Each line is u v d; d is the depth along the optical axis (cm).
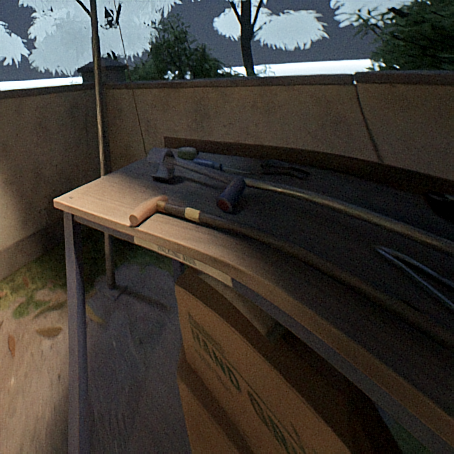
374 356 42.9
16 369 128.3
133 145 235.0
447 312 52.0
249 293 50.9
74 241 78.7
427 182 84.1
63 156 211.1
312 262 49.9
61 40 1290.4
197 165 84.7
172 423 93.4
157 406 95.0
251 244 55.0
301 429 70.5
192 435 81.4
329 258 54.5
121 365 124.9
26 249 180.6
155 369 100.4
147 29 1428.4
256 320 75.7
